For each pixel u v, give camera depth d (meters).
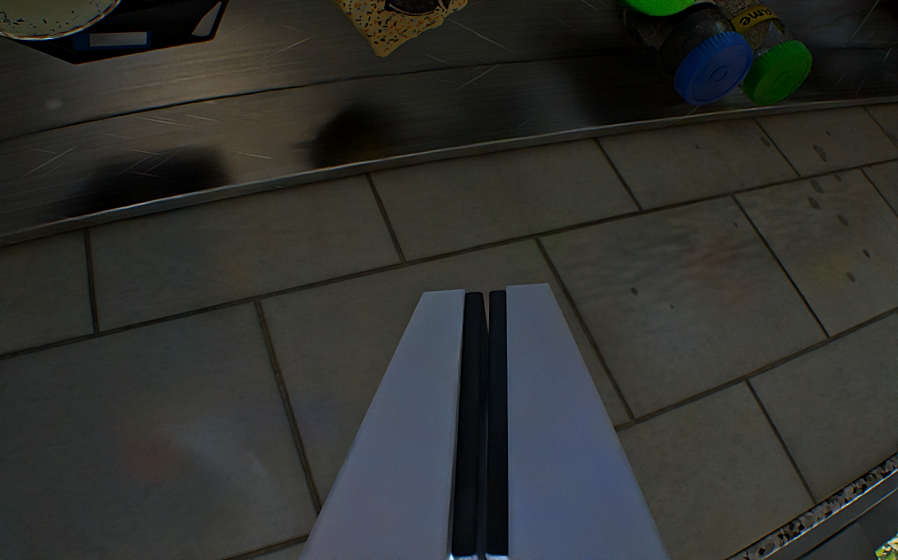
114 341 0.365
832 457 0.415
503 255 0.455
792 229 0.533
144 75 0.424
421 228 0.454
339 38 0.467
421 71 0.527
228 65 0.447
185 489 0.328
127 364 0.359
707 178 0.545
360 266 0.427
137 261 0.397
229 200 0.436
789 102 0.621
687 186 0.534
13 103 0.392
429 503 0.051
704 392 0.426
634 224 0.497
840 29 0.694
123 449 0.332
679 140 0.566
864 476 0.412
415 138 0.481
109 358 0.358
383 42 0.436
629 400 0.410
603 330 0.436
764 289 0.487
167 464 0.333
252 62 0.454
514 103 0.526
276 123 0.464
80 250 0.392
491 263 0.449
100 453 0.328
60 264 0.384
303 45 0.460
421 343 0.067
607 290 0.456
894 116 0.692
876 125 0.668
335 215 0.446
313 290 0.411
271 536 0.324
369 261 0.431
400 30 0.433
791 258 0.513
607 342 0.432
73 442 0.327
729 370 0.438
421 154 0.475
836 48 0.721
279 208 0.440
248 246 0.419
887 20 0.712
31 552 0.291
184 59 0.427
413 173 0.481
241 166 0.436
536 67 0.559
